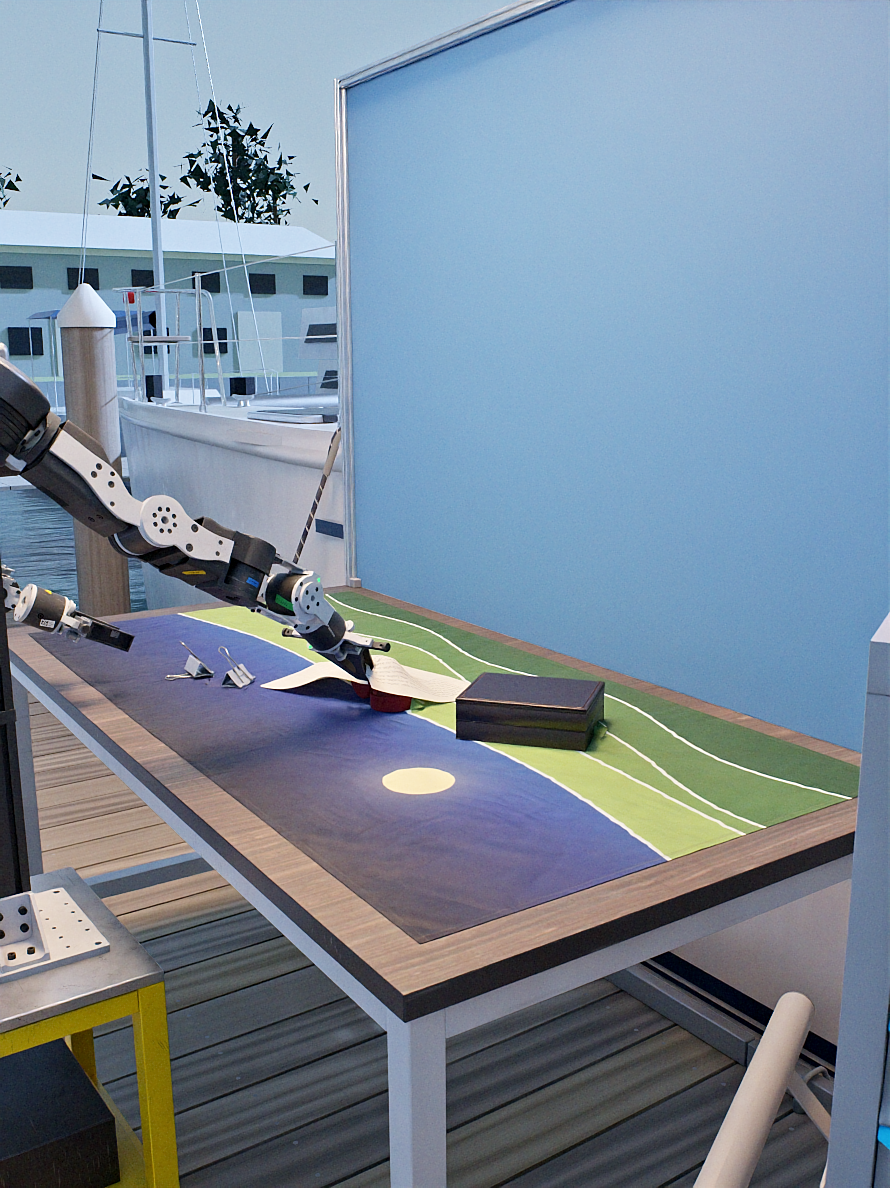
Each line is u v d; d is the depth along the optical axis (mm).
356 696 1647
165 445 5487
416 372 2151
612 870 1088
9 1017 1304
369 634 2016
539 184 1786
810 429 1409
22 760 2083
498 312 1915
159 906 2572
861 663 1387
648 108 1571
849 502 1374
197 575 1355
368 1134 1807
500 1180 1703
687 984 2533
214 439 4561
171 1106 1448
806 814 1218
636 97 1588
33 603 1582
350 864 1105
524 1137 1799
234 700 1633
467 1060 2001
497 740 1447
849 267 1333
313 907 1020
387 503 2299
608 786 1301
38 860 2131
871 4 1264
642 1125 1826
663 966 2589
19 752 2077
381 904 1023
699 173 1509
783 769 1349
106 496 1253
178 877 2299
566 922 990
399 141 2106
